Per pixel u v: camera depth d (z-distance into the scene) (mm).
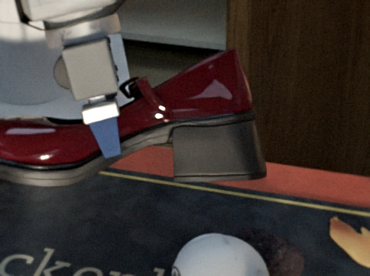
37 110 1348
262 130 2180
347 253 804
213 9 2290
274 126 2163
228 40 2060
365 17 1936
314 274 780
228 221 847
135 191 891
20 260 800
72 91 659
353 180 907
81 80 657
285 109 2127
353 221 845
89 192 890
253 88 2119
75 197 883
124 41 2398
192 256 629
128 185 900
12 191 893
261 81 2102
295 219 849
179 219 850
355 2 1923
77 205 871
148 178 911
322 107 2094
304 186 898
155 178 911
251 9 2003
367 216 852
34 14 615
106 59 655
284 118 2142
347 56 2001
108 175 916
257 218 850
